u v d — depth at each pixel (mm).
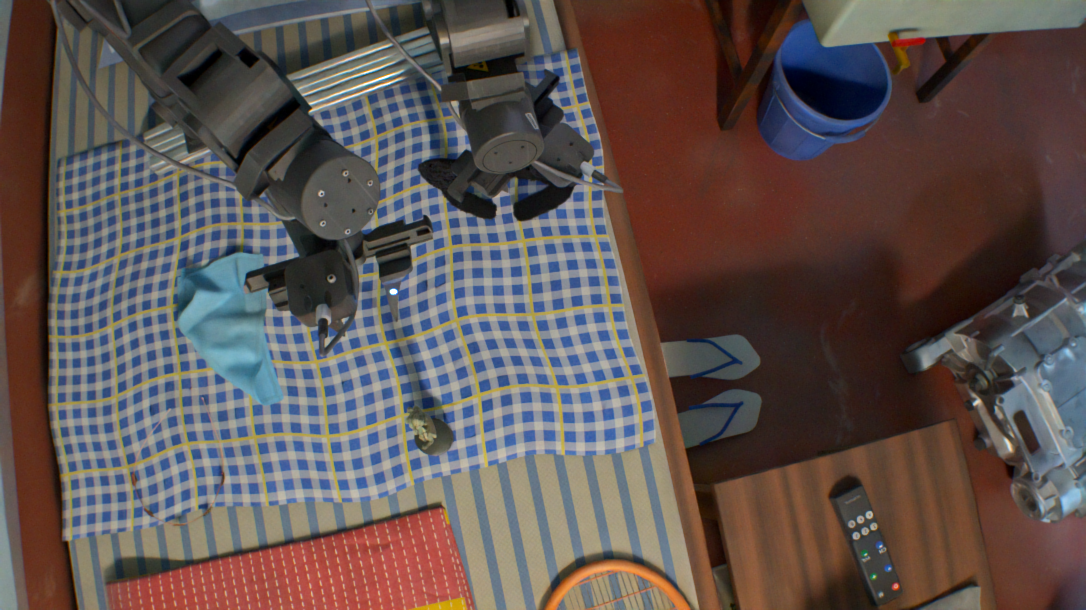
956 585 910
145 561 822
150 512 831
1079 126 1539
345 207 482
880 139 1516
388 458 854
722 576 1287
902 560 919
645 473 853
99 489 839
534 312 895
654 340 965
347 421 864
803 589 912
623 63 1547
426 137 945
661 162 1495
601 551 833
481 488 848
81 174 934
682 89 1534
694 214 1470
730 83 1539
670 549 834
